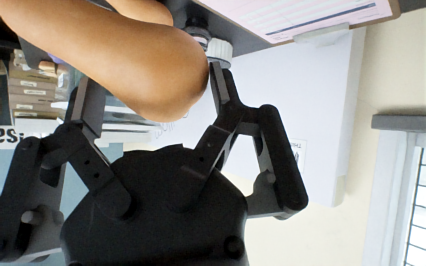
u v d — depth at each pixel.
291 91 0.531
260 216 0.101
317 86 0.481
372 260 0.467
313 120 0.487
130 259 0.082
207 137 0.103
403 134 0.453
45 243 0.092
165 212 0.091
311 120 0.490
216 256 0.071
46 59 0.830
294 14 0.349
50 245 0.091
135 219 0.090
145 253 0.083
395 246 0.511
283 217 0.103
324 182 0.466
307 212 0.590
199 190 0.091
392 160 0.443
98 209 0.092
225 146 0.107
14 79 1.190
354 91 0.466
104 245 0.085
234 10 0.352
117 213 0.083
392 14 0.329
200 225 0.088
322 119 0.471
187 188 0.088
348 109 0.456
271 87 0.578
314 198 0.483
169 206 0.091
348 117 0.461
